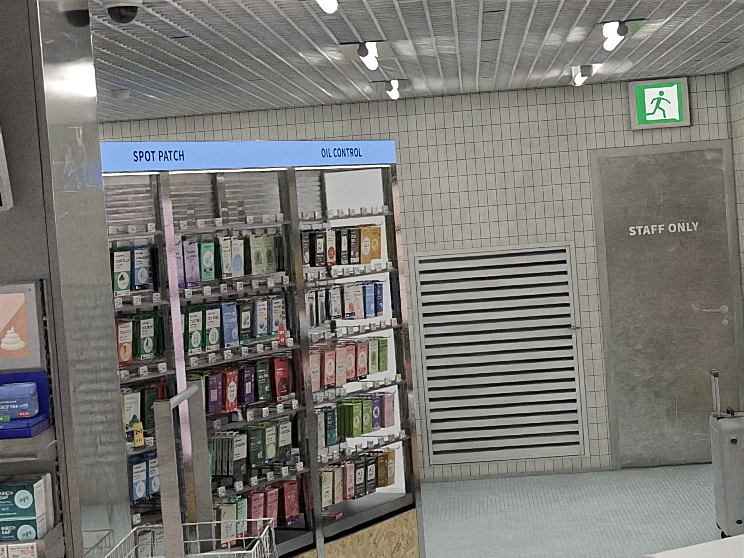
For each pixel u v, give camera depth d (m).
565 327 11.302
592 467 11.322
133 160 6.542
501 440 11.350
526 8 6.557
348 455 7.832
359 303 8.134
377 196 8.359
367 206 8.389
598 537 9.157
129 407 6.572
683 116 11.149
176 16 5.966
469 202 11.296
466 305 11.326
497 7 6.400
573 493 10.557
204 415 4.968
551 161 11.255
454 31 7.175
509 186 11.277
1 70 4.417
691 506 9.837
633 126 11.170
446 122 11.283
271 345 7.333
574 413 11.316
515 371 11.350
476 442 11.360
